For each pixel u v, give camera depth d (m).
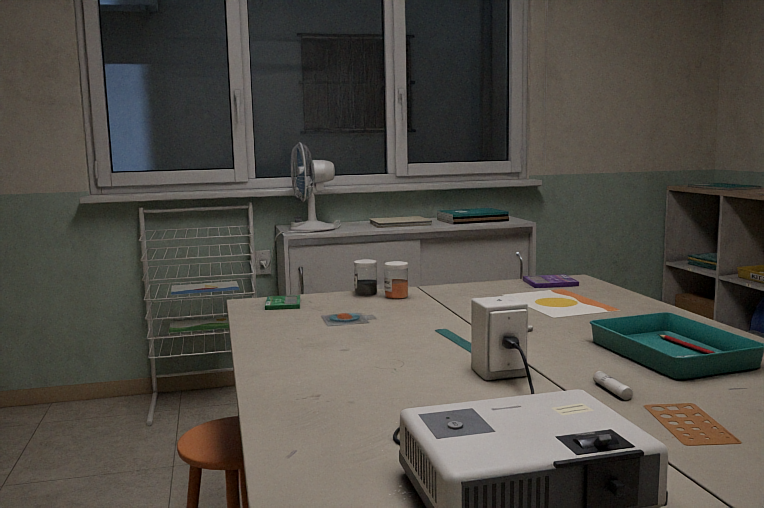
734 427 1.146
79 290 3.331
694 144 3.984
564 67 3.729
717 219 4.017
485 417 0.962
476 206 3.734
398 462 1.051
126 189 3.335
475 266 3.387
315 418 1.223
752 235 3.571
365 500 0.942
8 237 3.223
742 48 3.770
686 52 3.883
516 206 3.787
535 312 1.920
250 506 0.933
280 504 0.936
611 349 1.559
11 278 3.253
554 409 0.983
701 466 1.015
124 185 3.310
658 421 1.178
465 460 0.835
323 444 1.118
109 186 3.315
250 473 1.025
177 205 3.377
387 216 3.628
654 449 0.860
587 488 0.832
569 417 0.955
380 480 0.996
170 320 3.453
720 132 3.975
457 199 3.703
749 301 3.629
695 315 1.851
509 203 3.775
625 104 3.845
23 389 3.336
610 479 0.838
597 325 1.591
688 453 1.058
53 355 3.349
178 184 3.387
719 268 3.555
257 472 1.028
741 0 3.754
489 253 3.394
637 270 4.023
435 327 1.791
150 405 3.271
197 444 1.816
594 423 0.933
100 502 2.428
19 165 3.187
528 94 3.725
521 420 0.949
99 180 3.280
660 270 4.059
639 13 3.782
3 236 3.217
